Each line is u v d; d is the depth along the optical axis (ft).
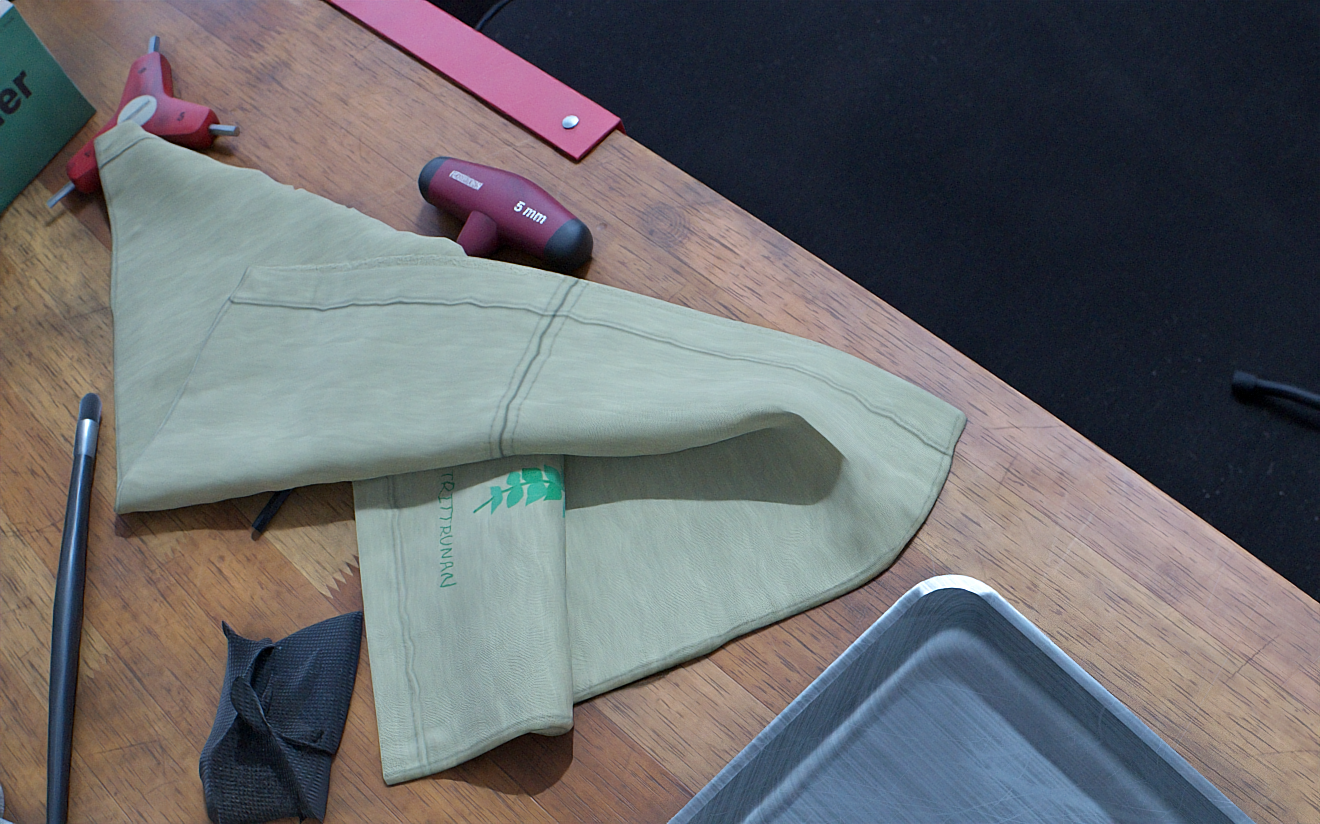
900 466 1.743
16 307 1.911
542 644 1.620
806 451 1.737
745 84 5.442
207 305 1.860
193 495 1.733
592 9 5.631
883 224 5.178
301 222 1.892
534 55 5.547
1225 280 5.074
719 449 1.768
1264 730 1.648
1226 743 1.643
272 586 1.731
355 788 1.637
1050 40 5.496
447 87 2.017
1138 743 1.557
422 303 1.786
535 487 1.695
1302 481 4.792
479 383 1.725
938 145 5.307
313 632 1.691
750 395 1.688
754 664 1.684
